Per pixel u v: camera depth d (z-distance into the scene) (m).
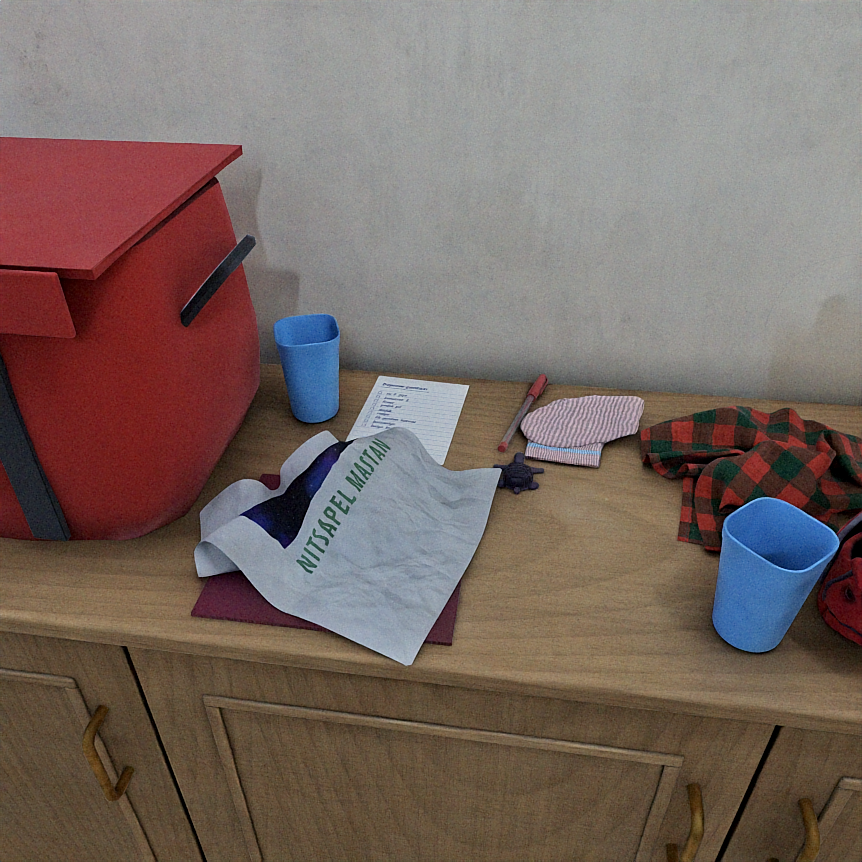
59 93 0.774
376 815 0.707
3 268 0.491
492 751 0.618
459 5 0.675
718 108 0.692
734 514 0.535
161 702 0.648
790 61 0.662
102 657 0.622
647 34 0.667
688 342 0.832
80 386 0.550
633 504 0.694
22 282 0.481
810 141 0.697
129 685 0.640
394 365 0.905
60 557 0.647
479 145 0.743
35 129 0.800
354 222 0.808
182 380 0.610
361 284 0.849
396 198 0.786
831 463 0.713
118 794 0.698
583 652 0.562
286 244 0.834
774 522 0.554
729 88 0.682
